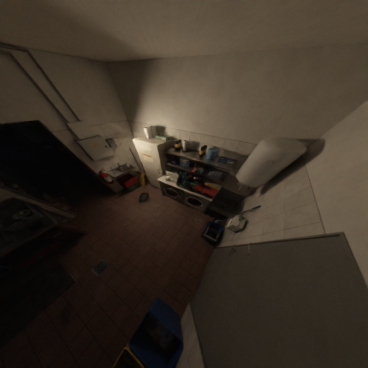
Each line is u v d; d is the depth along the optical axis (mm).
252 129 1305
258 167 1233
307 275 478
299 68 851
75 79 1409
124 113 2098
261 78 979
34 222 1530
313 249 520
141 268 1793
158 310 1231
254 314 583
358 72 755
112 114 1949
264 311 547
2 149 4791
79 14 535
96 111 1750
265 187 1597
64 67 1296
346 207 504
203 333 853
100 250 1968
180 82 1295
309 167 943
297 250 588
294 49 803
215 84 1159
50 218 1568
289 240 671
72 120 1591
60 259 1845
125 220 2433
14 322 1340
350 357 285
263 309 557
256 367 442
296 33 609
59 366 1144
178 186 2191
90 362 1166
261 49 847
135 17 538
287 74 898
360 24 511
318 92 892
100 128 1920
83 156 1947
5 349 1205
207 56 1035
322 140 1019
